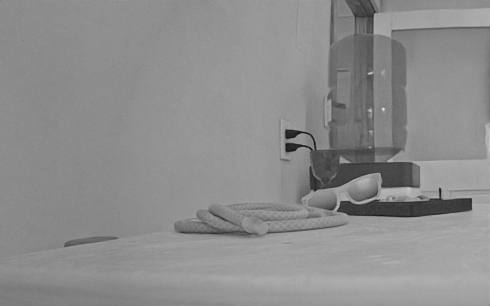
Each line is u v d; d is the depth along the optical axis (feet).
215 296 0.668
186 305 0.665
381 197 3.952
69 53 1.289
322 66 4.883
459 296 0.666
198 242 1.194
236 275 0.702
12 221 1.053
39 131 1.174
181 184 2.187
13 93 1.031
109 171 1.593
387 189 3.958
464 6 8.808
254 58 3.090
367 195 2.317
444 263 0.798
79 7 1.301
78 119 1.382
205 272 0.715
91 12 1.378
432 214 2.278
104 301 0.667
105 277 0.682
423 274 0.703
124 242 1.196
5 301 0.671
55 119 1.253
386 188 3.964
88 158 1.455
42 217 1.199
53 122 1.243
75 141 1.372
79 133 1.393
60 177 1.295
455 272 0.709
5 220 1.022
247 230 1.315
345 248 1.033
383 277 0.695
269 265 0.796
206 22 2.352
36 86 1.138
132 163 1.756
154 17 1.831
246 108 3.000
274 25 3.431
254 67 3.100
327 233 1.416
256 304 0.665
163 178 2.015
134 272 0.704
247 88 3.001
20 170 1.090
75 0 1.270
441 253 0.923
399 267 0.767
